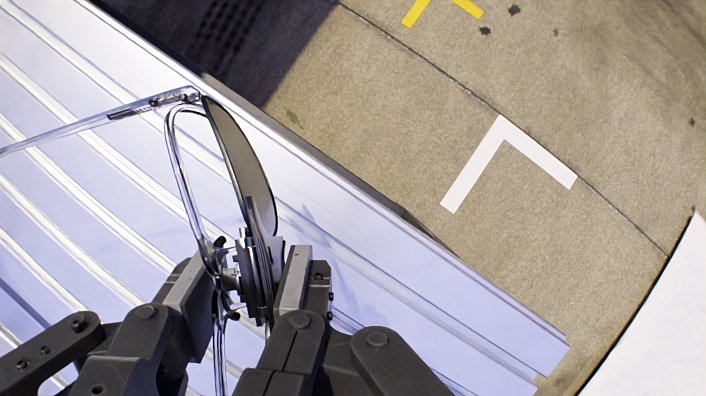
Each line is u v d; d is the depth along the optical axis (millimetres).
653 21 1103
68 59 243
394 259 258
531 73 1115
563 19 1101
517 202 1148
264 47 1098
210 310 121
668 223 1164
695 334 1192
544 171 1142
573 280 1173
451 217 1149
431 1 1093
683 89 1125
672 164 1147
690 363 1212
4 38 239
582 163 1141
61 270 255
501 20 1100
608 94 1124
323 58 1104
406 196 1141
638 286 1181
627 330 1147
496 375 267
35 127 246
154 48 255
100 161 249
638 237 1166
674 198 1157
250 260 117
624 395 1186
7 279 255
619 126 1133
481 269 1164
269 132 261
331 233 256
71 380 263
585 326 1189
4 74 241
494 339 264
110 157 255
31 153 251
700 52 1113
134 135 248
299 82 1108
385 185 1138
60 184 250
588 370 1204
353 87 1112
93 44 242
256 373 73
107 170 250
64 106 245
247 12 1087
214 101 146
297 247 131
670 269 1129
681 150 1143
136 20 1080
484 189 1143
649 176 1149
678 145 1141
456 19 1099
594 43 1109
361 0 1090
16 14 248
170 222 254
